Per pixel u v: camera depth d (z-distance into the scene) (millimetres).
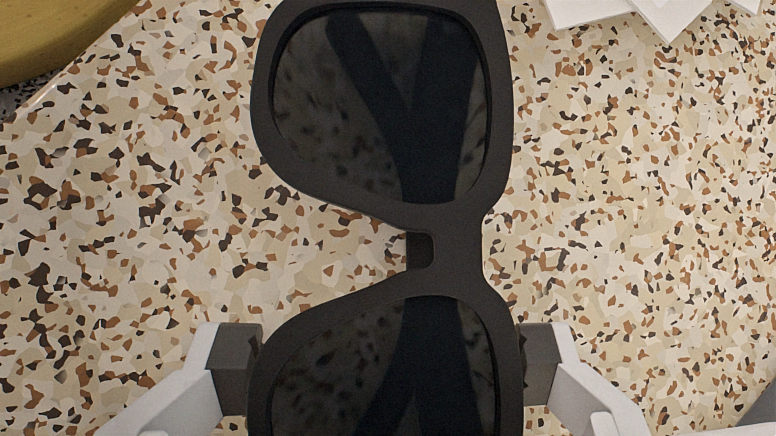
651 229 190
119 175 133
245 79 147
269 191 147
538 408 170
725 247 200
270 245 146
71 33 204
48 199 126
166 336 134
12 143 124
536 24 181
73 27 203
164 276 135
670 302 190
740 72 209
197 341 121
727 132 205
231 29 146
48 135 127
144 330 132
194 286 138
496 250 170
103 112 132
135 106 135
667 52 198
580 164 182
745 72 210
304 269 149
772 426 133
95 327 128
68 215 127
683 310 191
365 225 156
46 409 122
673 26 171
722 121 204
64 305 125
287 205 149
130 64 135
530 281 173
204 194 140
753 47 213
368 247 156
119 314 130
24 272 123
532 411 169
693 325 192
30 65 208
